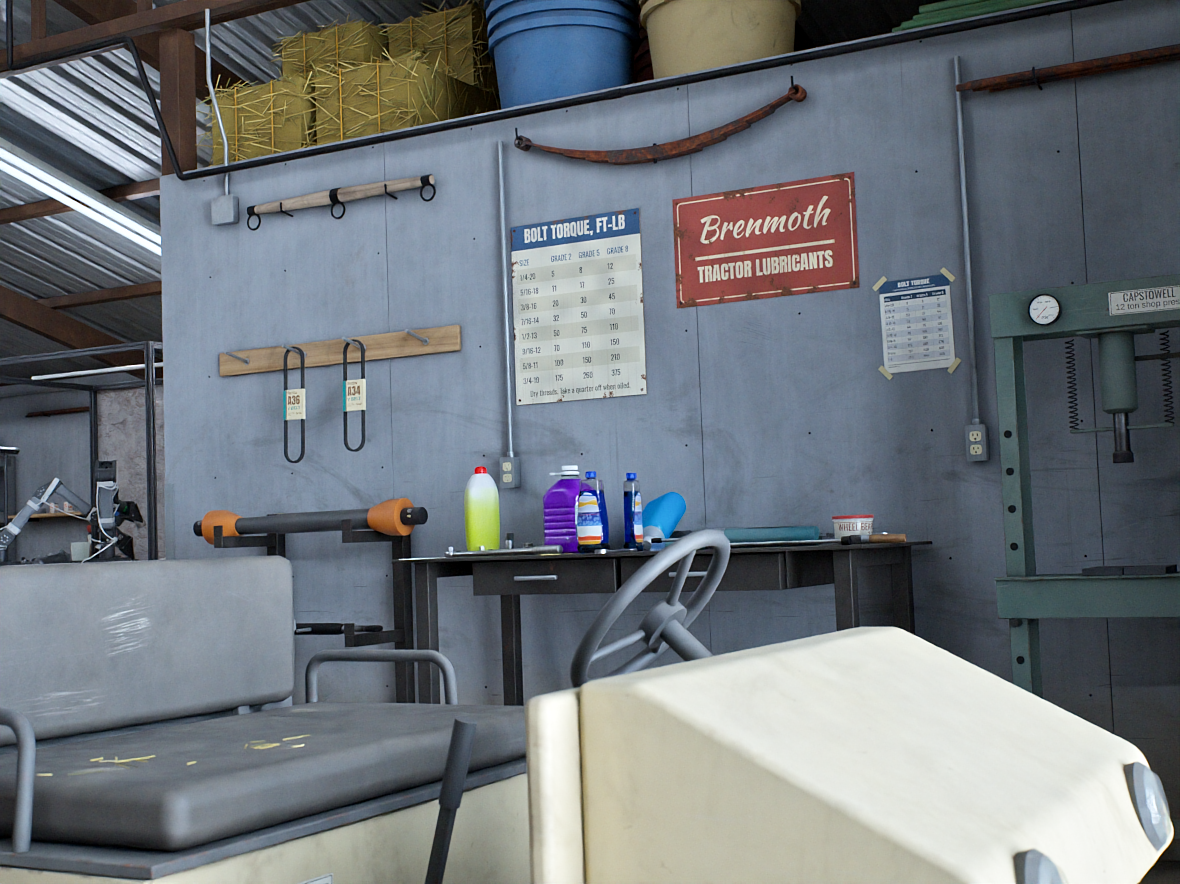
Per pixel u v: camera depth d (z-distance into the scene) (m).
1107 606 3.975
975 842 1.480
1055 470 4.428
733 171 4.956
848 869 1.446
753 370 4.893
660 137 5.089
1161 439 4.292
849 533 4.453
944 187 4.620
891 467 4.662
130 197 9.059
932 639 4.579
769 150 4.899
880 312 4.700
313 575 5.709
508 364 5.306
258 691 2.775
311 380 5.752
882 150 4.718
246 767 1.993
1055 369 4.440
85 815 1.903
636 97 5.138
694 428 4.984
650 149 5.037
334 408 5.694
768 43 5.209
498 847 2.460
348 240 5.696
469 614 5.371
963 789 1.635
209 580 2.683
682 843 1.530
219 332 5.981
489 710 2.575
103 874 1.824
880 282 4.701
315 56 6.585
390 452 5.563
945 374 4.594
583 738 1.591
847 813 1.451
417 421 5.512
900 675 2.027
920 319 4.636
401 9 6.989
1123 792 1.961
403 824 2.242
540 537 5.245
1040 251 4.475
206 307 6.019
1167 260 4.304
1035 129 4.496
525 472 5.285
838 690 1.834
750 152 4.930
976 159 4.577
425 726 2.377
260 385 5.870
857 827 1.444
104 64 7.718
